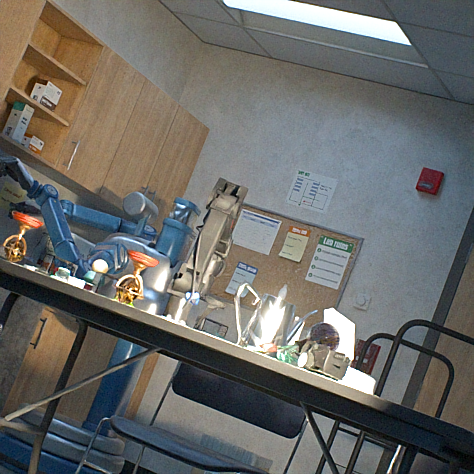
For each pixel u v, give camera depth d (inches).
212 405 174.03
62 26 268.29
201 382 175.36
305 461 283.37
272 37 299.10
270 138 310.04
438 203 287.35
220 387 174.72
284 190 304.48
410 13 248.81
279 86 313.07
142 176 296.24
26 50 258.29
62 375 152.41
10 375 254.63
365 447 278.56
